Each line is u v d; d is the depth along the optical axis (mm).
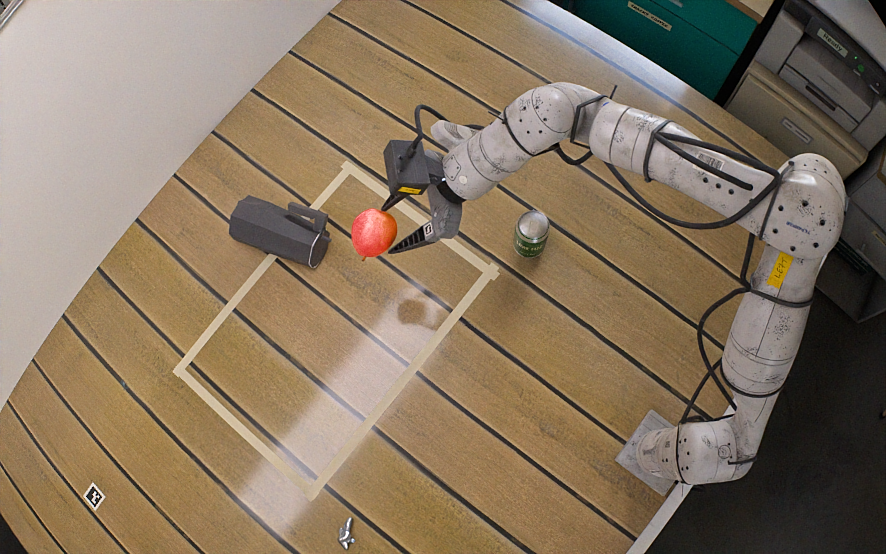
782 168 565
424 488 1136
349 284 1248
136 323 1268
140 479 1181
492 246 1243
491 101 1327
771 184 523
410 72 1363
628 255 1215
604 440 1129
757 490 1770
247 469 1171
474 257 1240
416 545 1110
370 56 1385
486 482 1129
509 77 1339
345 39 1404
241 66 1307
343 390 1195
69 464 1201
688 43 1492
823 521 1710
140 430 1208
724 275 1187
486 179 775
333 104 1359
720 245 1203
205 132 1355
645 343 1168
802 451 1783
